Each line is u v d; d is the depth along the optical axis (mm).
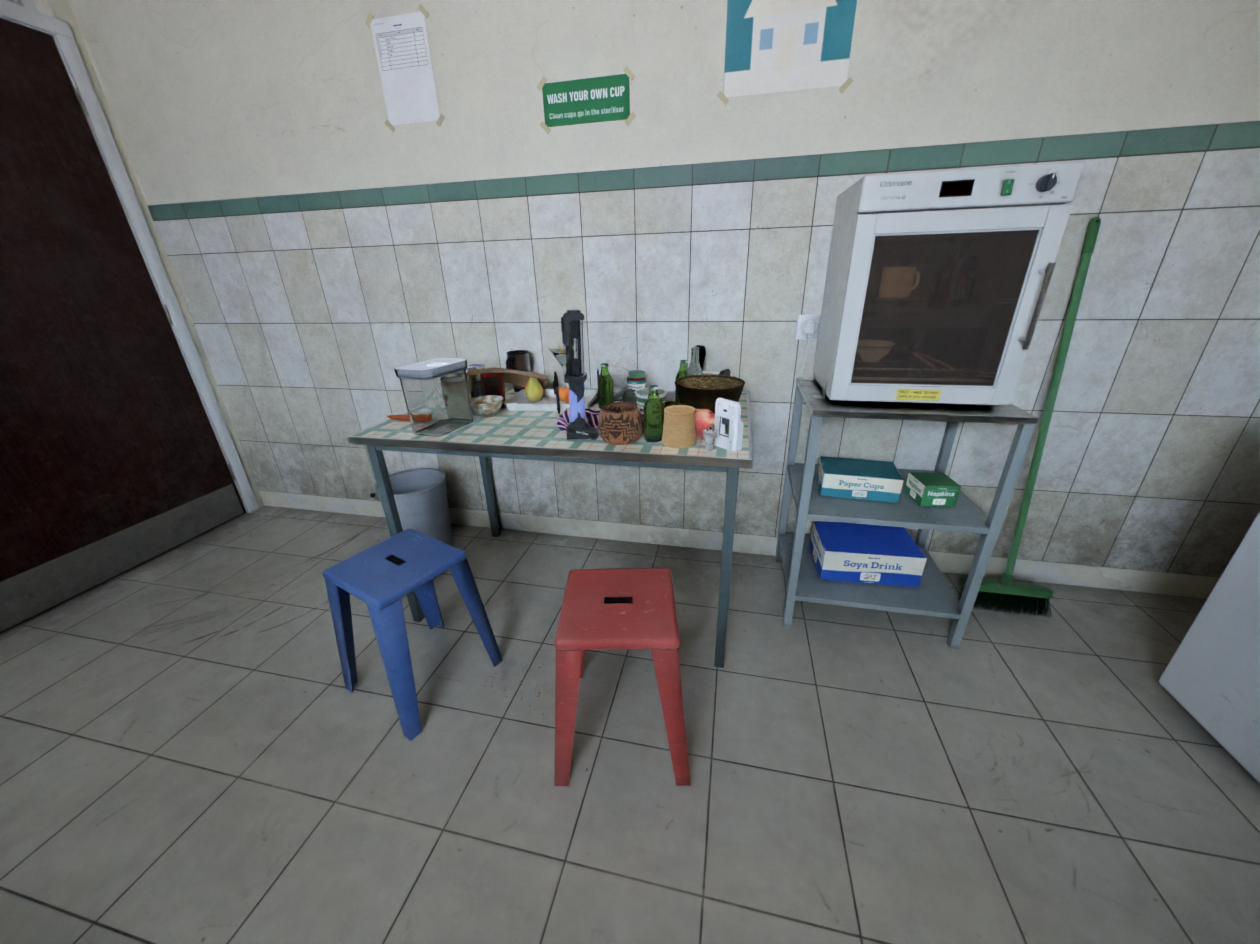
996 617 1668
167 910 951
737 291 1658
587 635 1029
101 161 1896
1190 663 1256
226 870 1013
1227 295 1371
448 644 1616
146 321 2075
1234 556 1166
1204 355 1440
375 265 1920
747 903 937
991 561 1855
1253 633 1113
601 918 921
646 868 996
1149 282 1399
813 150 1456
